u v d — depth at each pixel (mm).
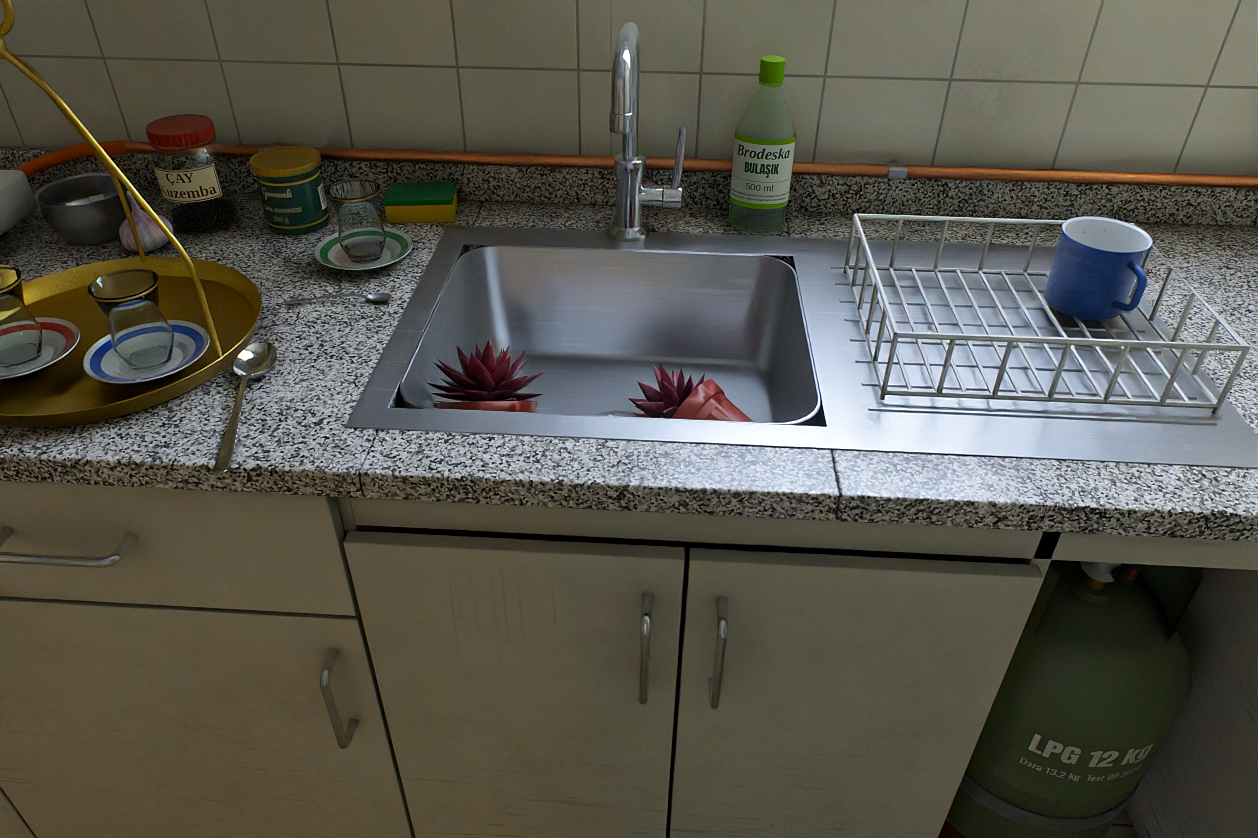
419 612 882
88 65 1141
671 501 749
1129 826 1427
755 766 1000
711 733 969
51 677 985
